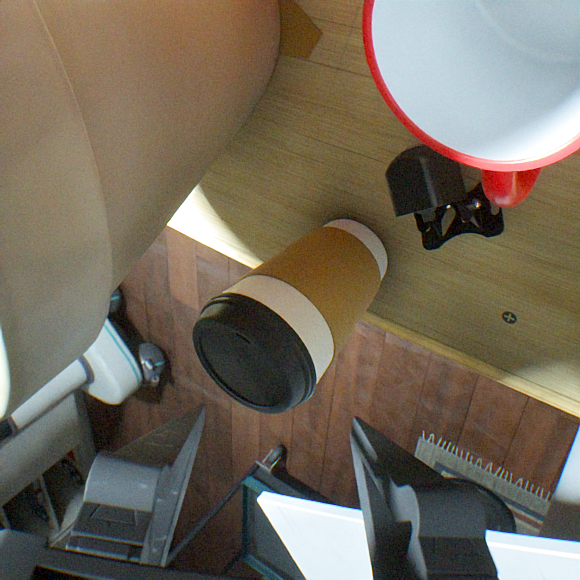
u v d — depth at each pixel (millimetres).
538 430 1357
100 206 196
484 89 233
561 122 194
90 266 197
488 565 139
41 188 178
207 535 2686
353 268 318
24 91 177
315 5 331
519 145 194
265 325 275
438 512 153
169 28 249
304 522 501
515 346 310
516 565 359
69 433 2857
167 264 2113
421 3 233
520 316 304
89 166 192
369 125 332
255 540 2056
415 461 189
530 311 299
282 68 358
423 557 143
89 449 3121
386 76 210
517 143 196
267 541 2004
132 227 231
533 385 310
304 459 1990
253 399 293
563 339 291
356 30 320
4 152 170
